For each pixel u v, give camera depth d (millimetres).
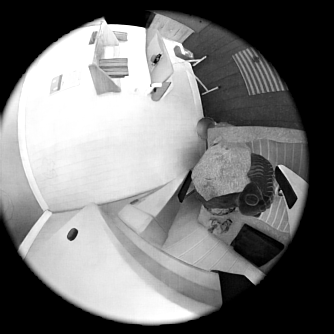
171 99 860
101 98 600
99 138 701
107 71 447
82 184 720
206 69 627
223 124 597
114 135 749
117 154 802
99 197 819
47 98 328
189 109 985
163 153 988
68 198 673
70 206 693
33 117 301
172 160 1058
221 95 682
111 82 464
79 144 635
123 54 474
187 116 998
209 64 537
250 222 174
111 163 799
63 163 598
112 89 565
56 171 574
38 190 473
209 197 51
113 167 815
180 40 473
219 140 294
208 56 453
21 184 259
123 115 730
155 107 822
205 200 55
